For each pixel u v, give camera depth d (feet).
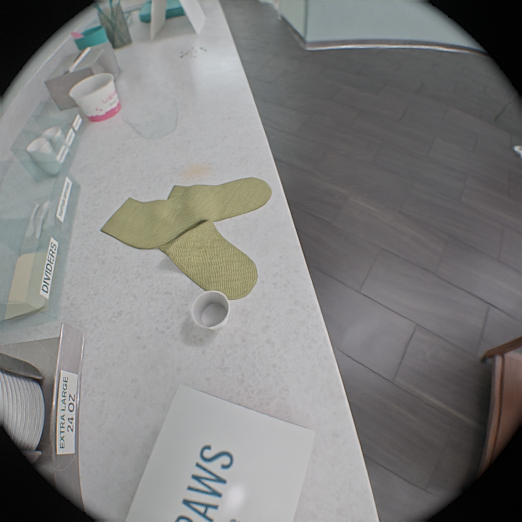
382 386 3.509
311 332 1.018
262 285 1.129
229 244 1.234
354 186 5.413
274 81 7.864
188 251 1.169
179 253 1.144
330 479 0.770
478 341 3.703
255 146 1.604
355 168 5.685
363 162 5.775
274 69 8.317
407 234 4.751
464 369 3.522
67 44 2.536
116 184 1.504
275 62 8.611
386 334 3.869
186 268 1.177
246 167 1.511
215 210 1.341
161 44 2.677
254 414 0.629
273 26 10.723
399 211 5.036
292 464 0.569
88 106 1.760
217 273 1.158
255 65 8.551
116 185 1.499
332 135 6.314
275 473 0.561
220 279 1.143
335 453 0.809
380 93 7.317
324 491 0.754
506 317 3.846
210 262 1.189
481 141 6.112
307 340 1.003
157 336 1.039
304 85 7.657
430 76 7.943
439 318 3.933
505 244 4.536
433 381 3.483
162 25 3.067
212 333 1.035
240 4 13.227
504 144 6.071
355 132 6.350
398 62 8.484
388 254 4.559
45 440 0.829
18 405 0.764
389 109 6.860
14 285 1.139
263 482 0.553
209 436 0.607
